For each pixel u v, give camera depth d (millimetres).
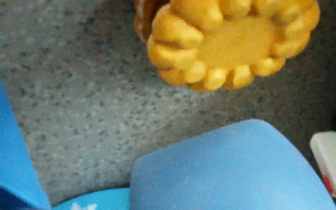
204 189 90
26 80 344
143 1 305
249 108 412
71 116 375
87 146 400
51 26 320
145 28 318
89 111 375
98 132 392
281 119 430
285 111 424
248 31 312
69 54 337
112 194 439
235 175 91
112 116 384
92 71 351
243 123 99
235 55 324
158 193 91
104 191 439
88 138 394
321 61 394
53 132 382
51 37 325
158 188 92
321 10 359
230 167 92
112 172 428
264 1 295
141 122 395
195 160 93
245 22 307
